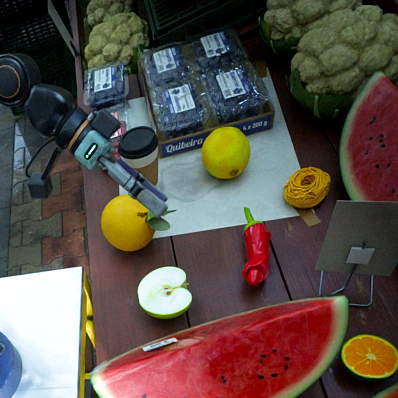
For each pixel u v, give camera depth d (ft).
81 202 6.712
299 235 2.141
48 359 2.673
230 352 1.614
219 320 1.905
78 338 2.687
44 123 1.549
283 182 2.327
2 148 8.003
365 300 1.889
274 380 1.648
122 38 3.253
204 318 2.063
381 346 1.683
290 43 2.577
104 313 2.235
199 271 2.200
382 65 2.097
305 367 1.627
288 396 1.667
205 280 2.164
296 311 1.565
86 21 3.856
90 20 3.813
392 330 1.796
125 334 2.140
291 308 1.639
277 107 2.617
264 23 2.671
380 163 1.965
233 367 1.634
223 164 2.296
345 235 1.703
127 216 2.152
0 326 2.906
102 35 3.327
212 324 1.875
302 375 1.637
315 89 2.252
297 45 2.339
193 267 2.222
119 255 2.396
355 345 1.711
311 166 2.329
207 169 2.397
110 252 2.425
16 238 6.718
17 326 2.866
